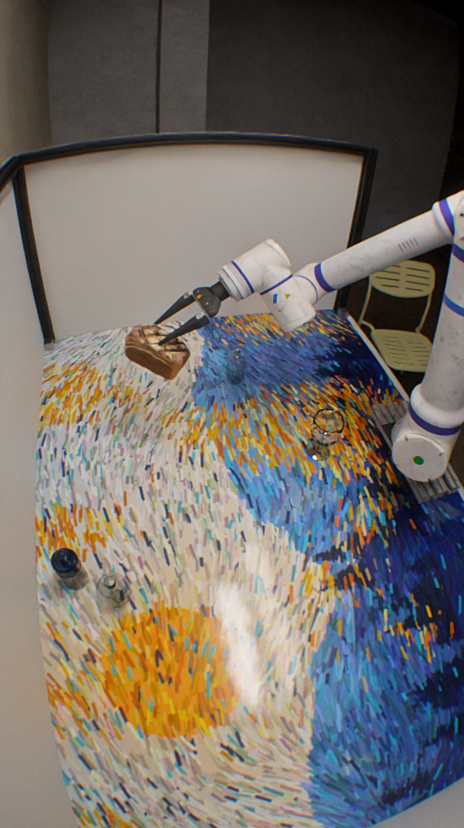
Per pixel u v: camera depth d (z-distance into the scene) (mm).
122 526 1135
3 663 633
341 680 861
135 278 1555
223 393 1478
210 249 1528
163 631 948
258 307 1783
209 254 1544
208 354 1613
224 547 1106
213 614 982
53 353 1604
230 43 2268
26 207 1187
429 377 889
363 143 3143
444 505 1193
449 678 829
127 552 1085
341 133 3053
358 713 798
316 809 624
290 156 1277
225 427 1378
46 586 1003
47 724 728
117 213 1334
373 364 1620
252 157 1264
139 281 1569
